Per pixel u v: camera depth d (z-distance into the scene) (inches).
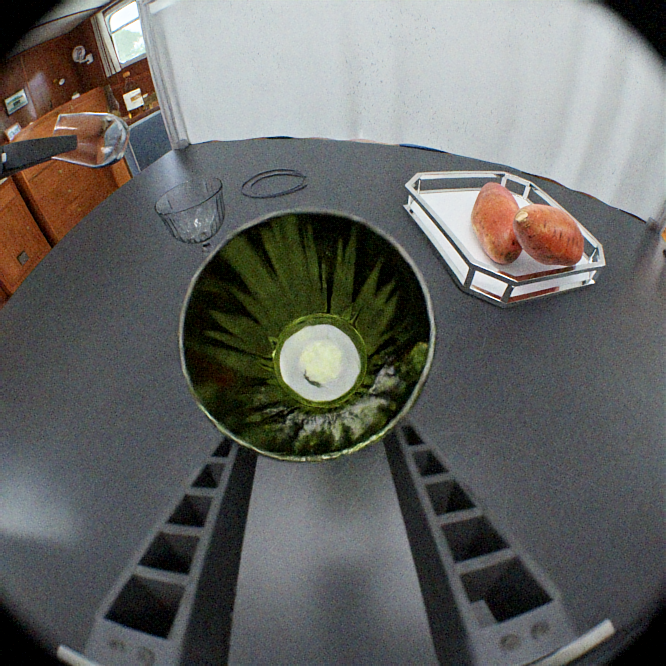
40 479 9.93
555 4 10.54
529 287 15.24
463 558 3.04
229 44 22.96
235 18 20.25
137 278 18.06
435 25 17.66
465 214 19.58
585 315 14.37
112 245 21.12
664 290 15.46
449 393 12.36
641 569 5.95
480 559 2.18
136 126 38.82
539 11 12.05
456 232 18.27
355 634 7.09
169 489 10.34
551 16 11.84
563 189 24.05
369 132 29.40
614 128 17.19
